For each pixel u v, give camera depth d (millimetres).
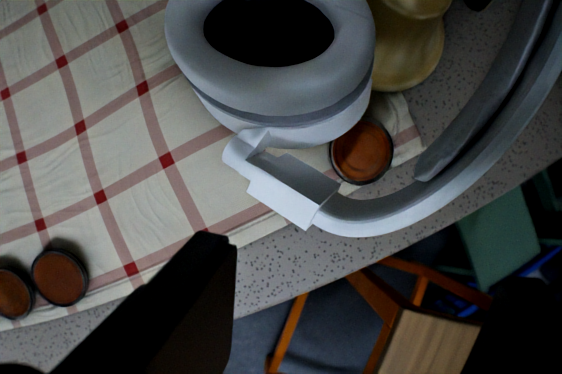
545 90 75
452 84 192
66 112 221
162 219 205
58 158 219
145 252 204
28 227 217
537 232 763
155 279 52
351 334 1009
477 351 52
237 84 134
